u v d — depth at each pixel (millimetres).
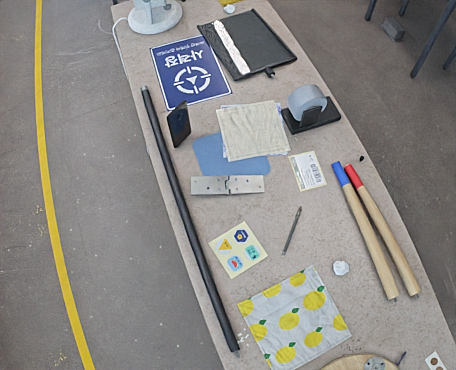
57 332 1478
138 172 1819
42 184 1794
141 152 1866
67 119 1963
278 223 957
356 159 1033
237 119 1086
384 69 2110
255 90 1135
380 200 980
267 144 1050
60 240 1669
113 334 1488
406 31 2282
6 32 2347
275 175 1013
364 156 1037
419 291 868
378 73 2094
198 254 899
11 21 2403
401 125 1934
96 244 1664
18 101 2038
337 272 887
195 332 1501
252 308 865
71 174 1817
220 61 1187
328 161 1031
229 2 1317
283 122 1085
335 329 837
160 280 1597
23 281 1574
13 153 1878
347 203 977
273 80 1152
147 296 1566
